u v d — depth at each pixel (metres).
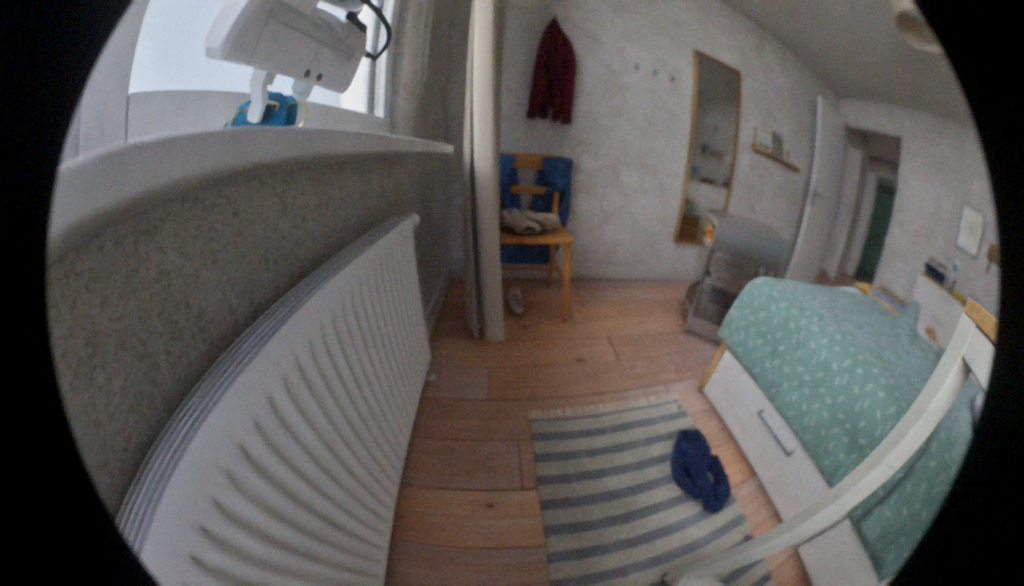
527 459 0.702
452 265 1.773
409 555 0.383
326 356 0.292
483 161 0.839
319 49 0.138
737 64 1.210
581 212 1.697
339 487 0.247
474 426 0.805
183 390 0.103
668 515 0.484
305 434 0.218
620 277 1.914
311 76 0.153
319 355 0.282
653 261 1.895
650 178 1.620
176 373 0.099
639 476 0.621
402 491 0.553
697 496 0.476
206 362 0.147
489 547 0.440
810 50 0.840
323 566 0.135
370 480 0.339
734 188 1.669
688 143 1.515
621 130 1.474
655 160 1.566
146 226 0.069
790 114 1.351
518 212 1.344
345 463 0.290
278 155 0.127
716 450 0.655
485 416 0.847
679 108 1.405
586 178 1.602
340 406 0.316
